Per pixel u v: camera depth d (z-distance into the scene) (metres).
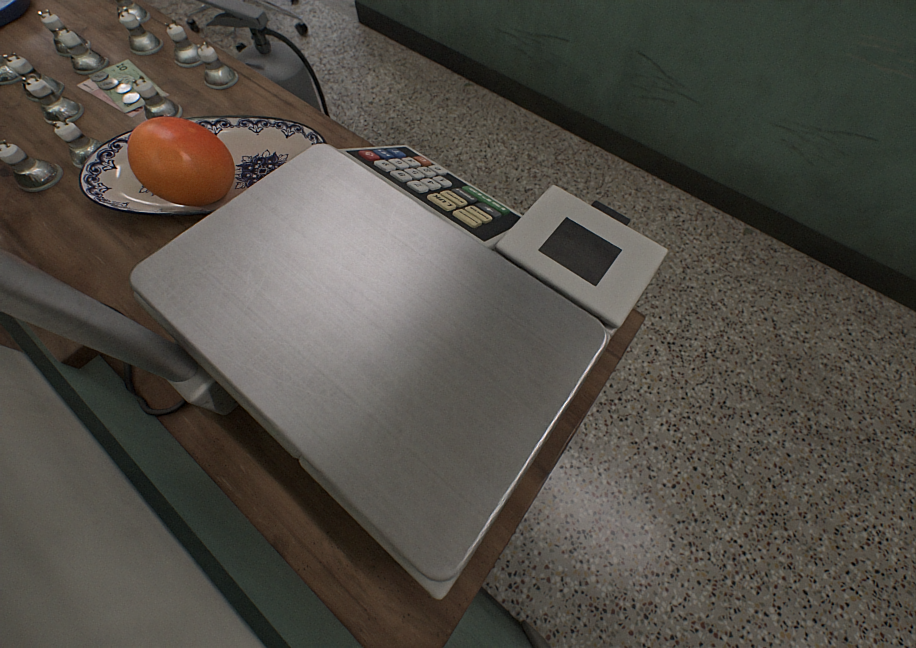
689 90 1.458
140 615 0.170
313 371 0.263
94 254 0.438
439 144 1.842
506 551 1.080
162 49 0.624
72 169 0.496
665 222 1.671
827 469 1.218
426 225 0.326
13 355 0.269
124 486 0.238
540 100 1.897
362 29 2.276
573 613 1.021
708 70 1.376
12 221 0.455
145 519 0.227
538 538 1.098
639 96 1.588
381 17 2.165
